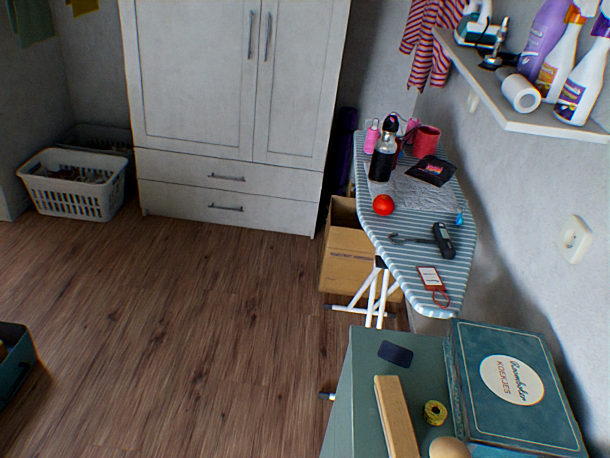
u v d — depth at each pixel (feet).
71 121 9.626
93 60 8.975
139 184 8.154
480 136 5.203
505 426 2.504
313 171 7.717
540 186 3.713
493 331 3.094
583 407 2.818
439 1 5.664
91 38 8.734
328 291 7.424
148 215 8.661
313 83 6.895
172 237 8.191
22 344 5.373
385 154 4.523
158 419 5.350
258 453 5.149
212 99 7.169
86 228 8.135
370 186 4.698
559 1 3.278
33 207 8.474
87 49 8.861
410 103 8.946
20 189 8.210
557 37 3.354
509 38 4.745
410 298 3.419
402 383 2.980
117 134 9.639
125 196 9.104
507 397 2.664
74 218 8.316
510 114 2.999
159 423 5.311
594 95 2.818
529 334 3.107
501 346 2.989
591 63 2.783
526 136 4.075
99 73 9.116
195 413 5.464
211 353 6.209
